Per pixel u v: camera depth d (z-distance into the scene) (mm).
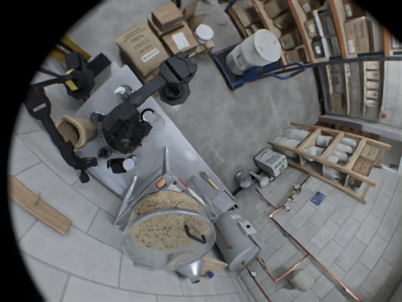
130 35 572
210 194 1184
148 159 801
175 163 909
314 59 883
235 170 2318
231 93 1646
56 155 349
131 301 309
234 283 1144
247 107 1857
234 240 1239
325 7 770
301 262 1173
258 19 989
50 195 257
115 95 518
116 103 543
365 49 436
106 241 421
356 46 476
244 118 1927
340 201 1349
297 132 2166
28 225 132
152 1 566
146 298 375
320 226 1320
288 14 661
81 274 223
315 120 2759
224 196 1271
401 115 1045
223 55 1216
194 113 1573
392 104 1101
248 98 1790
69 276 181
